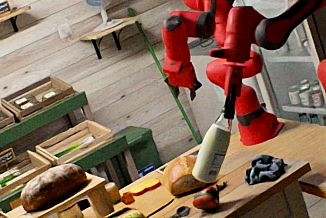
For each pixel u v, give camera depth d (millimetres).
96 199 2552
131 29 4889
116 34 4833
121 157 4483
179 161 2630
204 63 4695
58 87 4439
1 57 4429
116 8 4822
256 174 2487
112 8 4807
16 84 4490
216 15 2975
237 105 3016
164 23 2509
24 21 4494
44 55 4577
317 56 3666
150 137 4579
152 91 4997
